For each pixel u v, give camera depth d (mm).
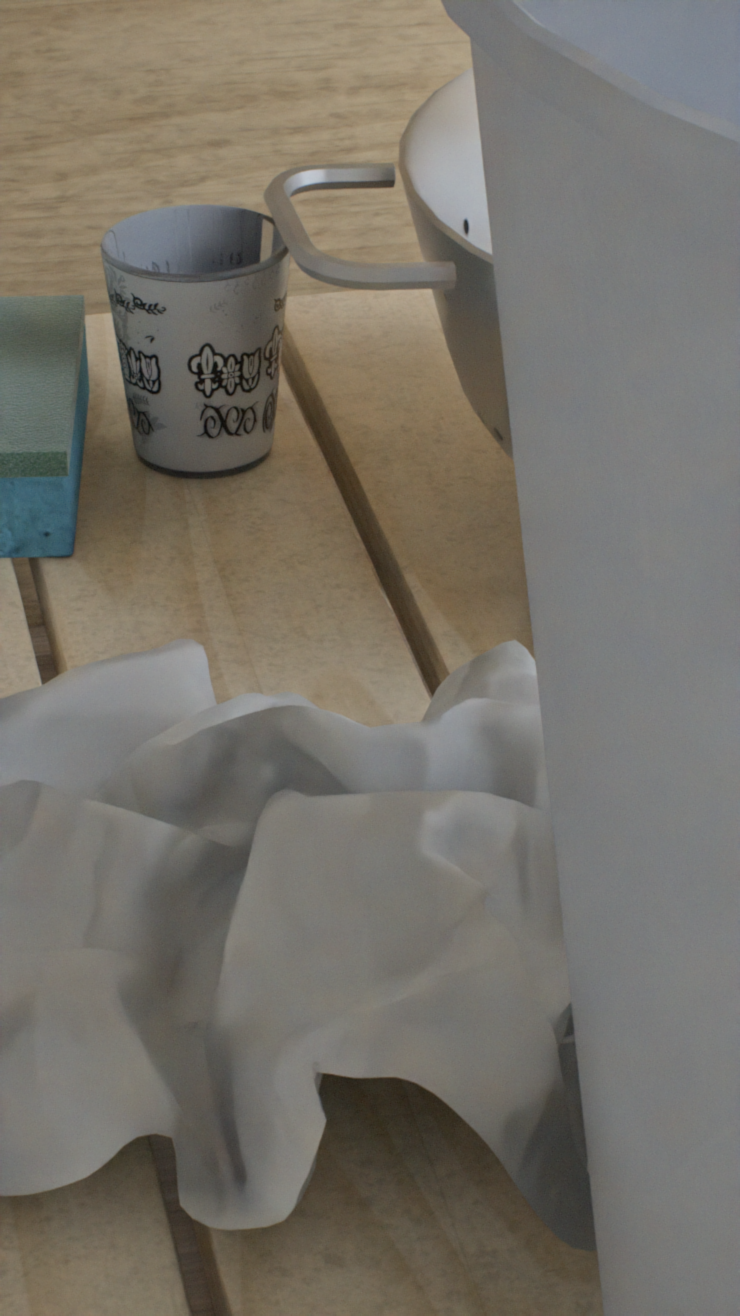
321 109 930
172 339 762
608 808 365
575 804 380
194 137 926
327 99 928
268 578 742
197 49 912
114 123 918
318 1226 538
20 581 992
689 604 323
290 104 927
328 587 738
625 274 310
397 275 653
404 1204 543
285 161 936
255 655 710
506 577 742
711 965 350
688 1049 365
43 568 749
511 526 764
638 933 367
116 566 748
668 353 308
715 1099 363
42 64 904
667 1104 377
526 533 380
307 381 846
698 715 331
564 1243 533
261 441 790
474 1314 518
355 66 925
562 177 317
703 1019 358
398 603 752
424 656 728
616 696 349
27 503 744
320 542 758
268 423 790
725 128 278
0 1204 544
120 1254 532
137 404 782
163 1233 537
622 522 331
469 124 746
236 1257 531
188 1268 733
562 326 331
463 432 811
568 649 364
